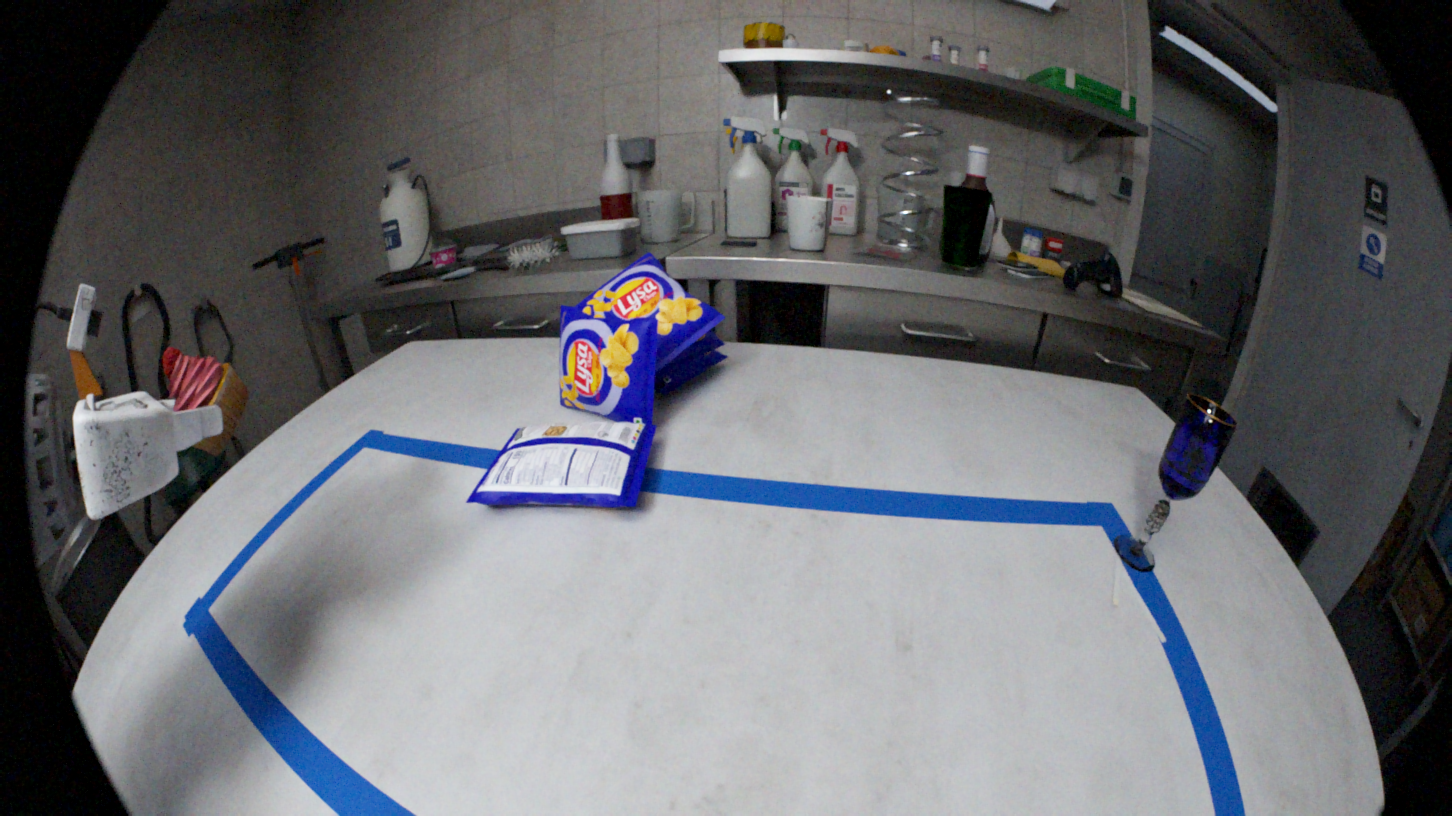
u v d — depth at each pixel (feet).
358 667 0.665
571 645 0.827
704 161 3.667
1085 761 0.545
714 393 1.822
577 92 3.350
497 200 4.032
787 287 4.241
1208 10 1.282
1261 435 3.283
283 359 4.631
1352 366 1.582
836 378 1.963
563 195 3.965
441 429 1.567
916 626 0.881
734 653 0.837
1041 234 3.034
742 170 2.775
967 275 2.180
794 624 0.899
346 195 4.004
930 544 1.094
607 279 2.440
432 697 0.661
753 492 1.281
